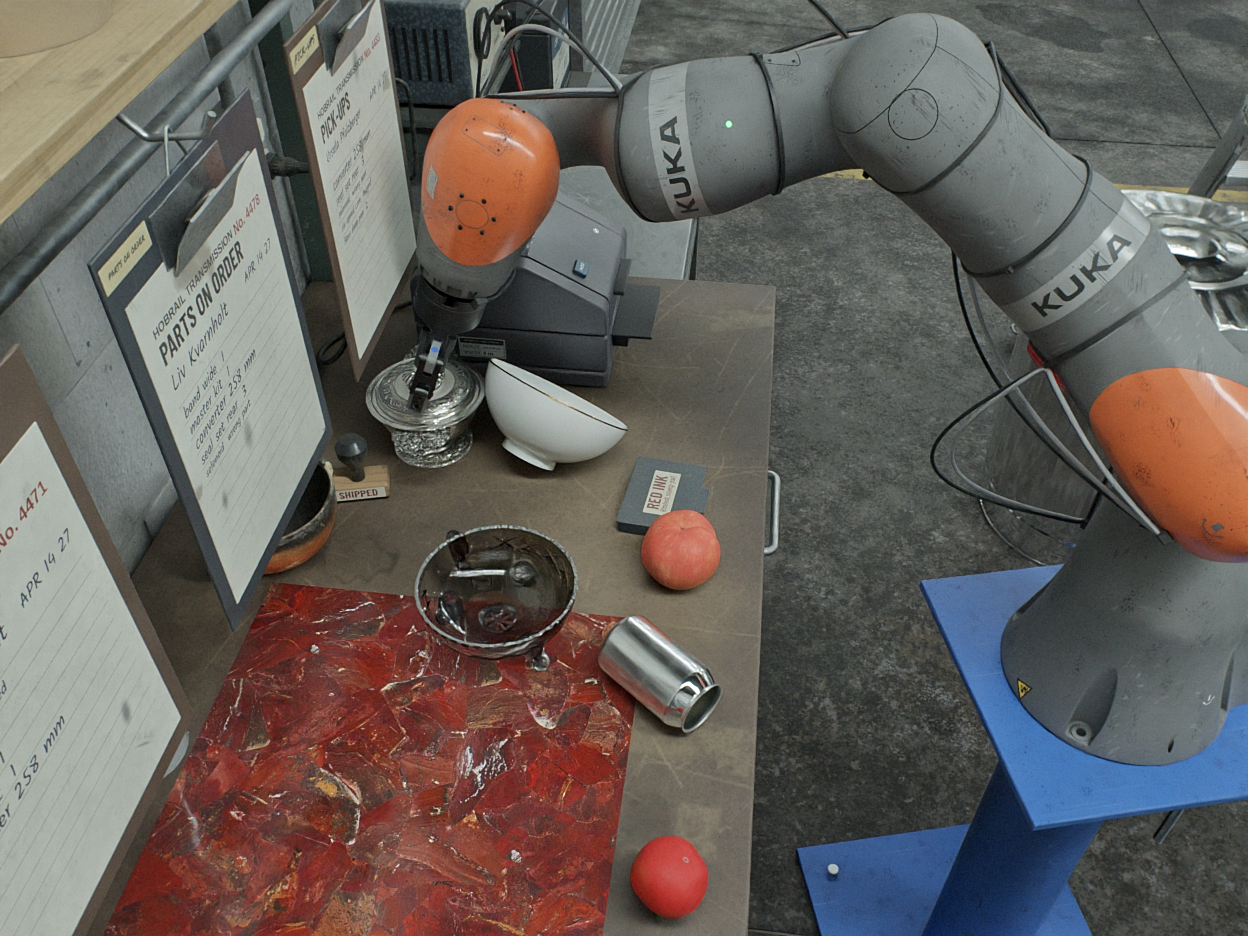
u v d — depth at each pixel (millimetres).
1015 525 2367
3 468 527
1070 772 1131
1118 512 1085
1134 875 1857
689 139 921
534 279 1289
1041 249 882
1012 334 3003
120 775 658
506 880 914
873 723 2081
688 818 957
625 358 1445
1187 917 1804
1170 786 1119
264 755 1002
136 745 673
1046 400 2138
